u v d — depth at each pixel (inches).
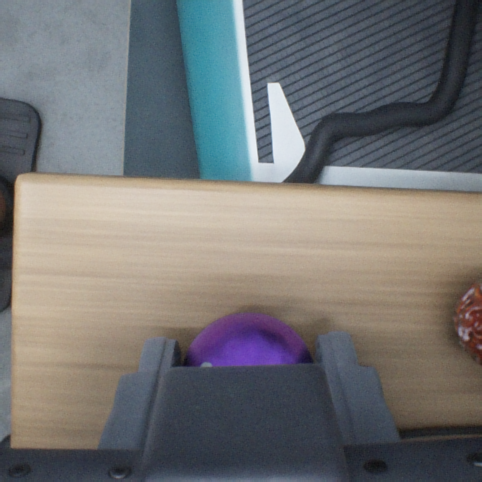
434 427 9.66
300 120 26.60
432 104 25.83
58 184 9.57
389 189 9.74
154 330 9.66
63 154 42.50
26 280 9.62
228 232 9.61
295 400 4.75
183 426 4.53
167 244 9.61
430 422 9.76
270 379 5.05
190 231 9.61
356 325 9.69
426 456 5.37
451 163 26.69
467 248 9.66
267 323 8.56
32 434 9.71
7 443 13.69
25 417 9.70
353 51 26.44
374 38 26.44
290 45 26.48
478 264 9.67
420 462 5.31
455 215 9.63
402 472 5.21
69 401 9.69
